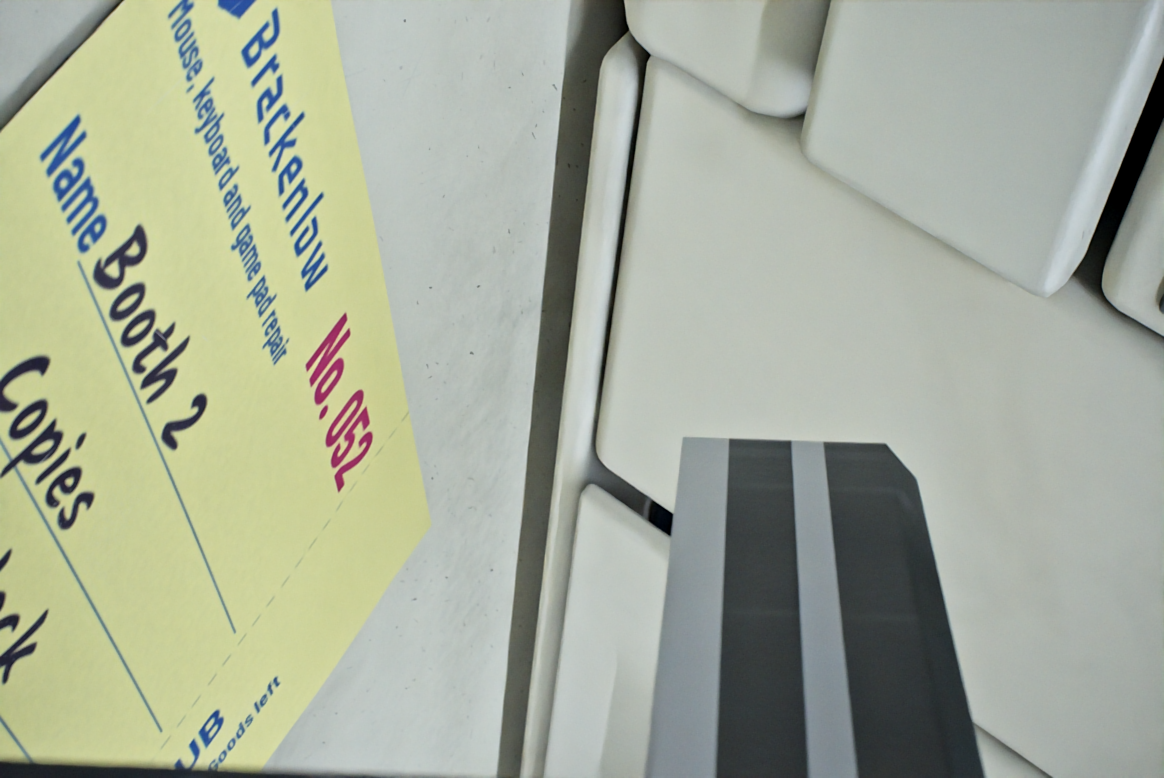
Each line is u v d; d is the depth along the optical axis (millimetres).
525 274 216
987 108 155
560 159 209
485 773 299
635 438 221
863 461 114
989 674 205
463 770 287
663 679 86
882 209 176
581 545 237
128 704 177
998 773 214
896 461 116
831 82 164
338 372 185
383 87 167
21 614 153
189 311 154
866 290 183
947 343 180
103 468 154
